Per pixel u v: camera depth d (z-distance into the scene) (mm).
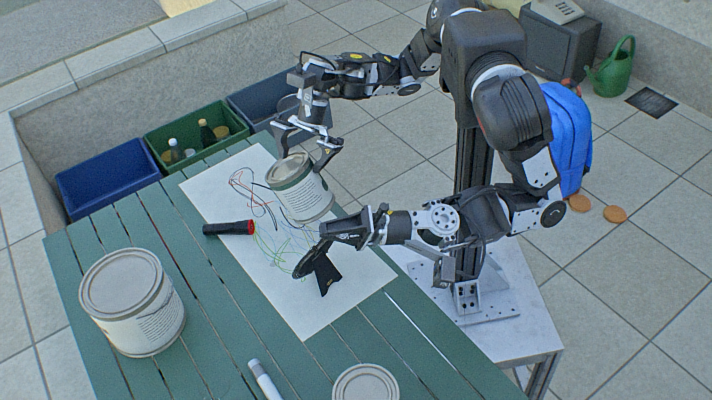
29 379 1215
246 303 1169
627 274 1980
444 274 845
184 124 2552
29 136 2162
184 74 2433
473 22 897
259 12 2459
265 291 1187
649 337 1793
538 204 946
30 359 1253
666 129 2527
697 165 2343
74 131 2271
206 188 1433
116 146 2417
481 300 1403
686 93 2617
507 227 905
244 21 2443
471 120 938
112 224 1369
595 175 2352
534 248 2104
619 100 2708
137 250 1097
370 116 2769
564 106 2010
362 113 2792
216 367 1067
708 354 1724
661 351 1752
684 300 1877
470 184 1130
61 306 1359
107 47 2315
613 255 2046
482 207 905
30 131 2153
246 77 2638
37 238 1538
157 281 1040
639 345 1776
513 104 790
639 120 2588
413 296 1148
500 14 910
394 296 1152
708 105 2542
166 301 1062
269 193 1400
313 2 3730
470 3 1003
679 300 1880
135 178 2562
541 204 941
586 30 2549
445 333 1080
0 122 1990
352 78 1147
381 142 2620
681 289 1910
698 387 1649
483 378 1007
